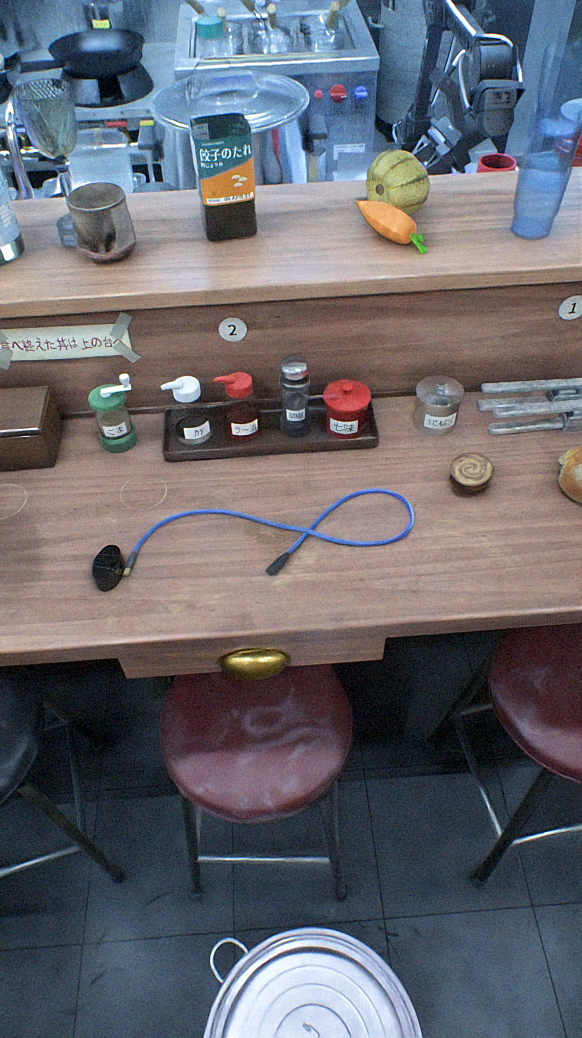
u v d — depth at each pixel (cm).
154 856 149.2
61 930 140.8
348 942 123.6
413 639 180.6
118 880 144.7
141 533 99.9
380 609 90.7
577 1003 130.8
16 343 104.1
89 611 91.8
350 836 150.6
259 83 137.5
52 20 272.7
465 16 143.7
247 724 109.7
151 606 92.0
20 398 106.7
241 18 256.6
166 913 142.2
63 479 107.1
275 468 107.3
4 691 114.6
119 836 151.9
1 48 257.9
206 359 109.1
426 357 111.7
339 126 243.0
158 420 115.0
